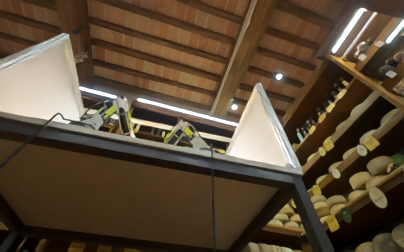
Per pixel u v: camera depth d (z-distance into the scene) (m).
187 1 2.401
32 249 1.326
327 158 2.054
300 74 3.033
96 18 2.606
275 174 0.718
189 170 0.672
